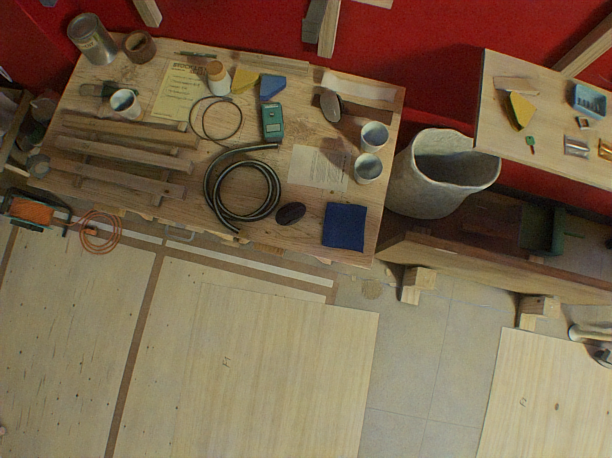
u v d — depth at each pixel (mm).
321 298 1671
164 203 962
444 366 1624
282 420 1568
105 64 1036
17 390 1559
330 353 1625
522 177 1534
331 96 958
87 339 1615
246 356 1616
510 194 1742
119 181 920
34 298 1642
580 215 1739
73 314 1634
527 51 833
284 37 1037
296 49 1082
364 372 1612
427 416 1583
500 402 1592
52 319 1627
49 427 1533
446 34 865
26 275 1661
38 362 1587
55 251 1686
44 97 1151
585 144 778
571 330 1642
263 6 924
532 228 1747
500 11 742
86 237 1702
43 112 1140
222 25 1038
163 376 1594
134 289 1662
